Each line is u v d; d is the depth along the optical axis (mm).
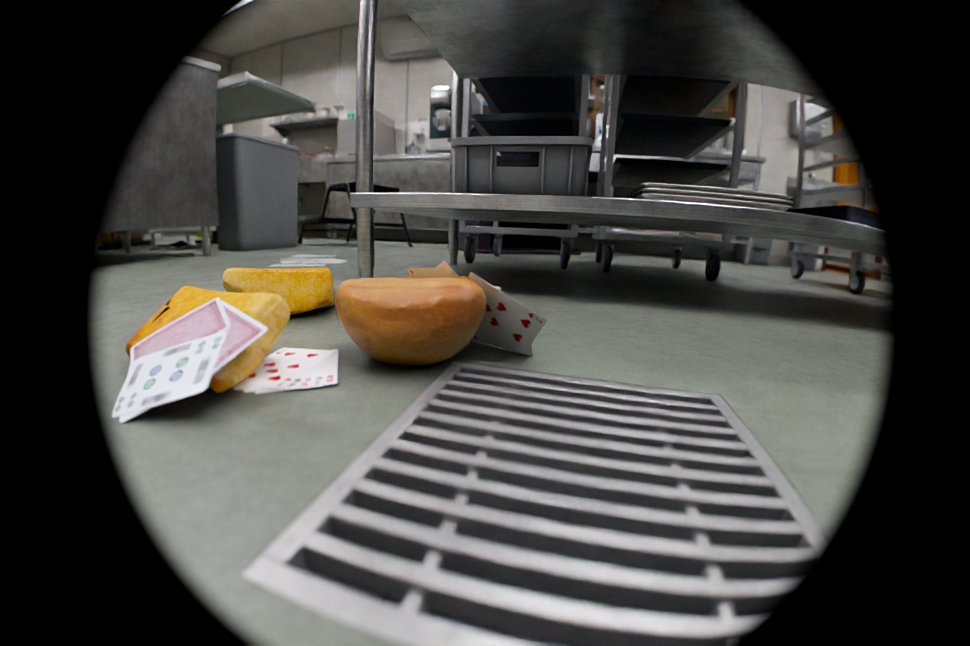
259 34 3596
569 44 897
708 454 210
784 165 2996
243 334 252
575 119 1229
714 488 187
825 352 431
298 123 3829
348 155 3481
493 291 342
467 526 160
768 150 3004
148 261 1207
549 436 228
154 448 179
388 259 1464
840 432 228
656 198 663
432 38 897
